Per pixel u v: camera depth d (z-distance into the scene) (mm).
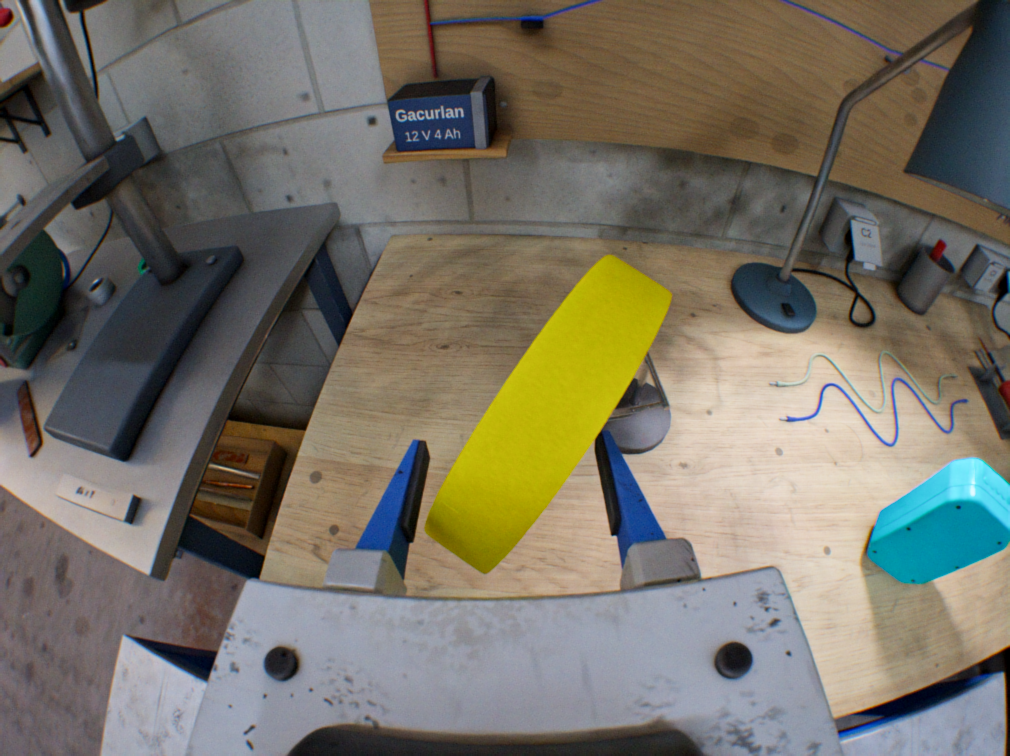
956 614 249
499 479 98
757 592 59
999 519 173
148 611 929
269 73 431
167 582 998
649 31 356
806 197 504
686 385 459
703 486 386
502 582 343
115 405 350
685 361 480
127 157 336
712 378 463
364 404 462
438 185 582
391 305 556
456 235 647
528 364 98
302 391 1103
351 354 507
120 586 964
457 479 102
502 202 599
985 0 83
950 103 142
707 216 569
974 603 248
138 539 290
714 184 524
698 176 519
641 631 57
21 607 817
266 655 53
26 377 432
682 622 57
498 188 580
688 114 430
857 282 569
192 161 537
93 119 275
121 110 434
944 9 198
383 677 53
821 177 385
